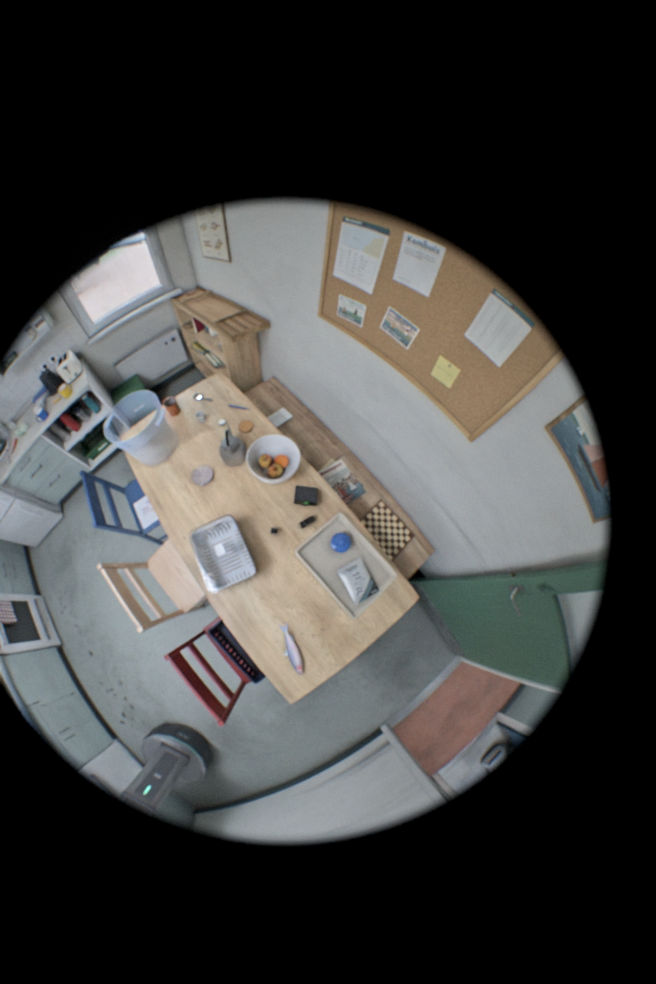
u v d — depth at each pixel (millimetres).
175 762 1020
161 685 1518
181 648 954
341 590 1002
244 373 1680
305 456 1497
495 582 828
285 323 1109
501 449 612
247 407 1245
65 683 1246
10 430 1141
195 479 1124
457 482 900
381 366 850
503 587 787
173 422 1228
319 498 1109
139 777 718
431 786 594
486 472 729
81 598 1676
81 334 1116
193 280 1351
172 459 1167
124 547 1799
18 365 812
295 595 1001
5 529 1247
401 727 1411
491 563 942
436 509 1134
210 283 1274
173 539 1061
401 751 1037
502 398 489
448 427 774
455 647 1481
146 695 1486
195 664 1576
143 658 1571
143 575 1743
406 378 771
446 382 638
